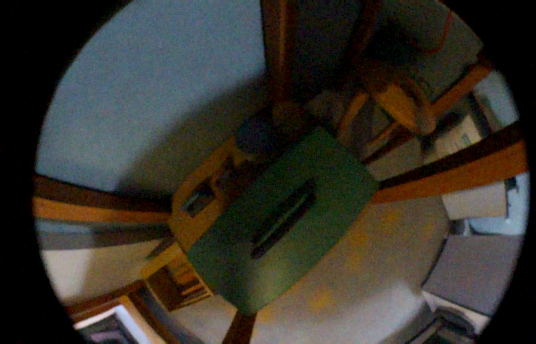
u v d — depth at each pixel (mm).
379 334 462
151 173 313
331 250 427
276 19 156
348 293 552
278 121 424
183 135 329
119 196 225
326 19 235
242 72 301
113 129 133
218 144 492
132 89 121
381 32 344
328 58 462
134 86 120
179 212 449
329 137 283
